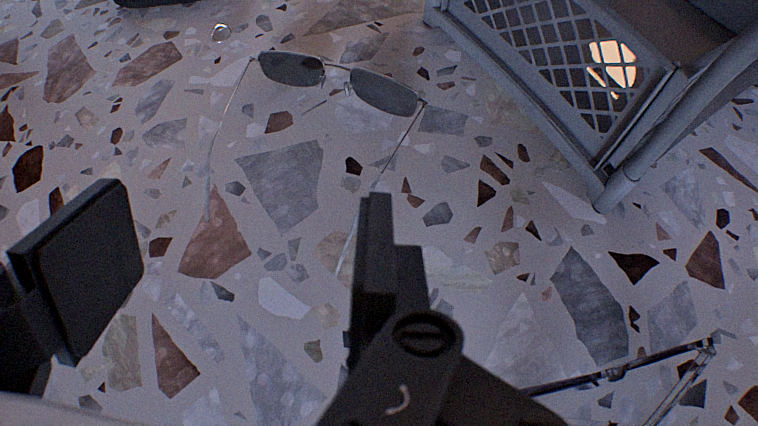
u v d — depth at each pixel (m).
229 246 0.256
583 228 0.265
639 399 0.211
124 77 0.327
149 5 0.364
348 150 0.289
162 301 0.238
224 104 0.308
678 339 0.227
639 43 0.174
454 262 0.253
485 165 0.285
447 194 0.275
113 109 0.309
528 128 0.302
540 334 0.233
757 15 0.316
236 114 0.304
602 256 0.255
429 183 0.278
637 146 0.249
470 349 0.230
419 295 0.074
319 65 0.291
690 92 0.162
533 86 0.279
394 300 0.062
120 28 0.362
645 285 0.246
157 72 0.327
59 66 0.340
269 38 0.343
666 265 0.252
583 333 0.232
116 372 0.216
